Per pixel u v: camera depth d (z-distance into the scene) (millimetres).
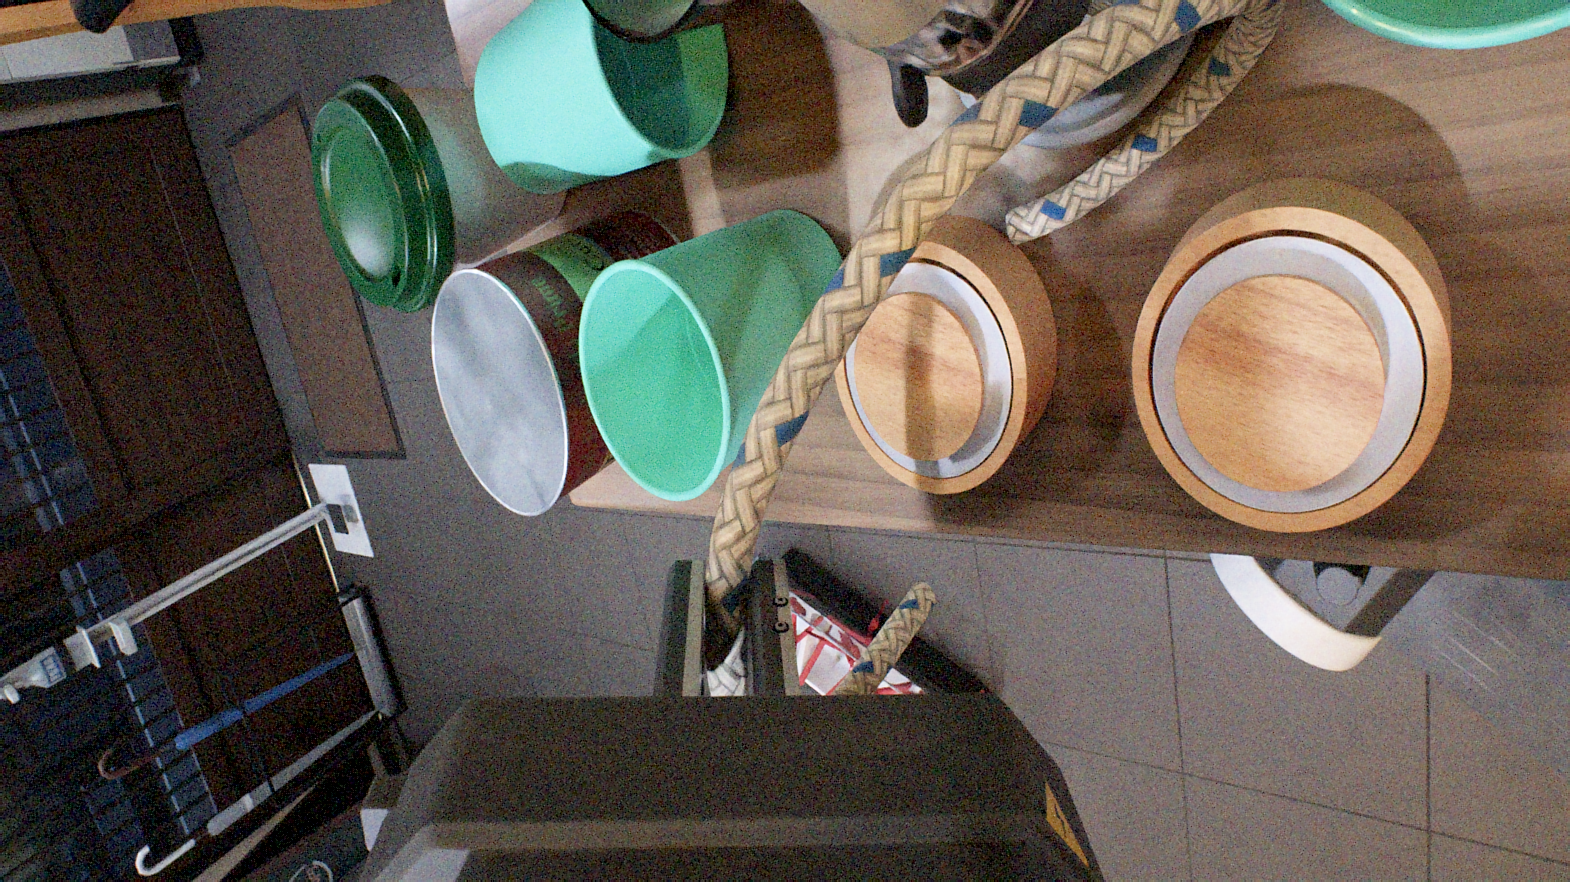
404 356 2358
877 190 335
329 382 2698
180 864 2816
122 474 2673
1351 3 153
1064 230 294
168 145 2770
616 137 327
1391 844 1104
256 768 2793
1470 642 838
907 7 175
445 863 117
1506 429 234
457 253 390
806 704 137
